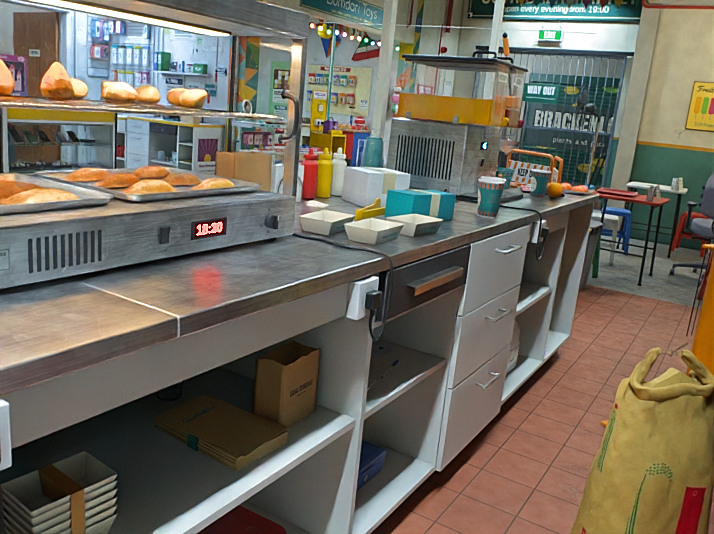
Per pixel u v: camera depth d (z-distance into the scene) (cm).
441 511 207.1
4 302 93.7
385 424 219.4
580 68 1266.2
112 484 106.0
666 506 170.1
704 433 172.5
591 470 176.5
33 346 79.4
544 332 311.6
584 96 784.1
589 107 790.3
